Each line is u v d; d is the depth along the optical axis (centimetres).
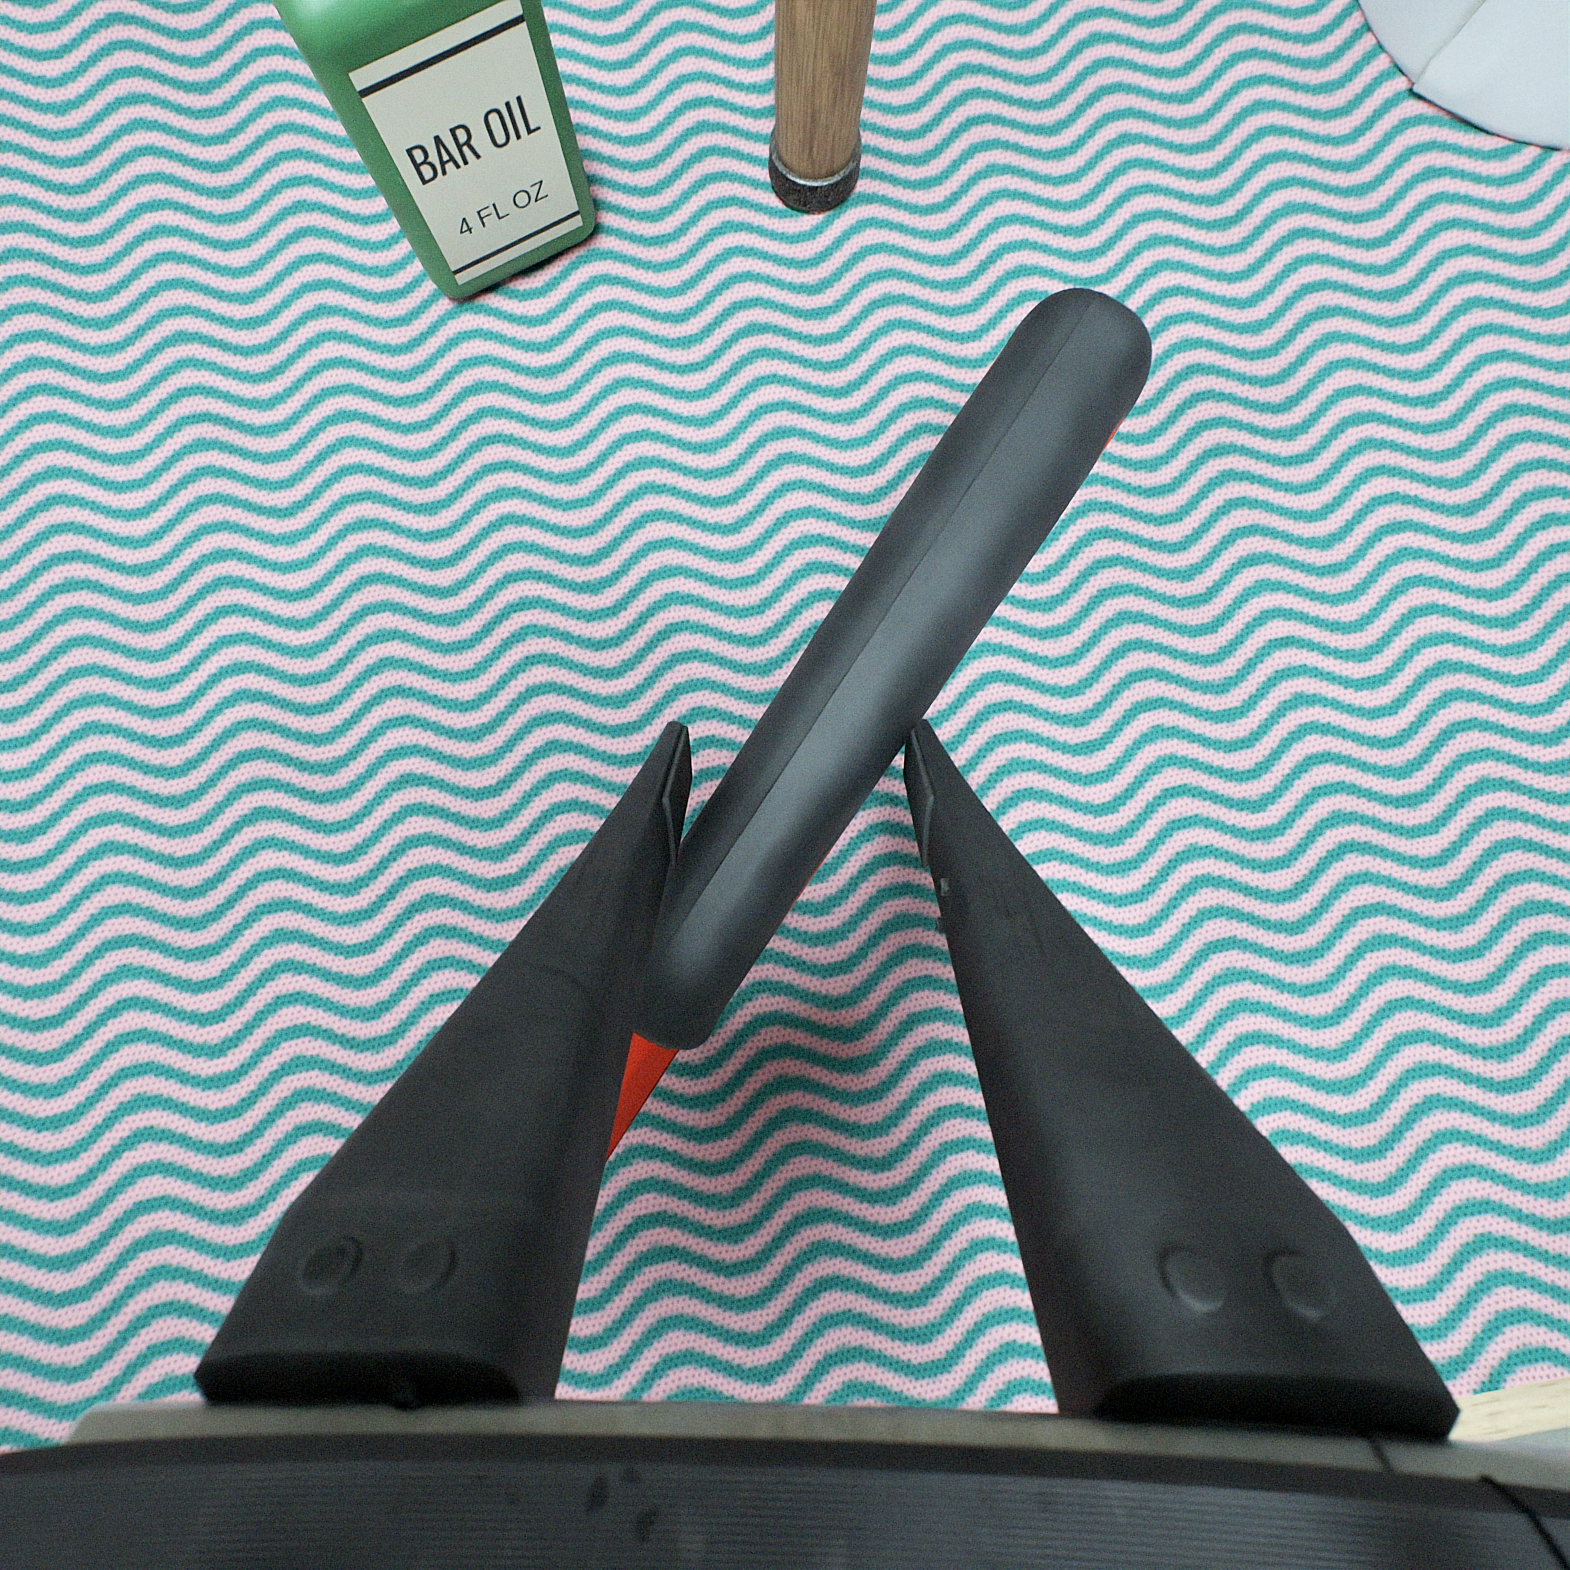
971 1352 21.6
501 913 23.0
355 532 24.3
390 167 20.2
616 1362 21.6
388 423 24.8
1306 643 24.0
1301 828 23.3
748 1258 21.9
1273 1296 6.4
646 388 24.9
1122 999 9.2
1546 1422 21.7
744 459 24.7
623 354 25.1
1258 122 26.0
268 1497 5.2
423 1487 5.2
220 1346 6.4
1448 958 22.9
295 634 24.0
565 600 24.1
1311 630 24.0
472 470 24.6
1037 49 26.4
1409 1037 22.6
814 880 23.1
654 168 25.8
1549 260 25.5
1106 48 26.4
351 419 24.8
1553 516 24.5
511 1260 6.9
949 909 12.3
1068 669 23.9
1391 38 26.0
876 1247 21.9
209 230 25.5
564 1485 5.2
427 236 22.3
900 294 25.3
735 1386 21.5
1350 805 23.4
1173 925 23.0
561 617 24.0
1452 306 25.3
